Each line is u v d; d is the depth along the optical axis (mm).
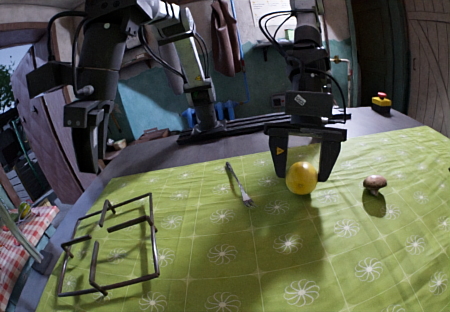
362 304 141
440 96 1084
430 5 660
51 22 99
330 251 220
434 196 222
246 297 190
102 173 573
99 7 118
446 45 745
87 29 134
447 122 1072
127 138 1807
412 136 425
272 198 340
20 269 239
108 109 216
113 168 591
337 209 282
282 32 1409
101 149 233
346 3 1206
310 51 281
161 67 1500
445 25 622
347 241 225
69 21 1025
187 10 334
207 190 396
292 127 319
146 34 1319
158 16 245
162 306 186
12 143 3664
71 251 267
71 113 127
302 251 232
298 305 167
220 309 180
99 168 1630
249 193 365
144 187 446
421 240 171
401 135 444
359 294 153
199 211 343
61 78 146
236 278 216
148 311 178
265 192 359
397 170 320
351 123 578
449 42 686
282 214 302
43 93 136
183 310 181
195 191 399
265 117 709
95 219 355
